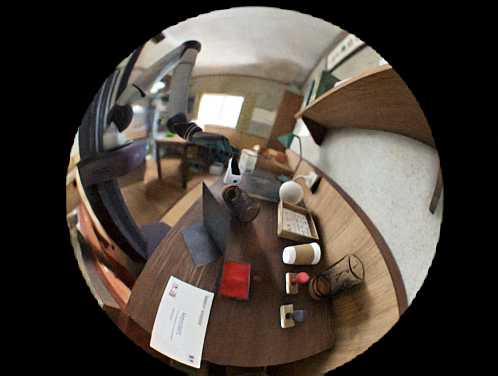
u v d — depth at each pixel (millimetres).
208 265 200
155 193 1141
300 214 461
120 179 556
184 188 1436
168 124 216
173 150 2328
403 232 58
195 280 160
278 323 115
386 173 129
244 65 1016
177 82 145
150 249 436
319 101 229
